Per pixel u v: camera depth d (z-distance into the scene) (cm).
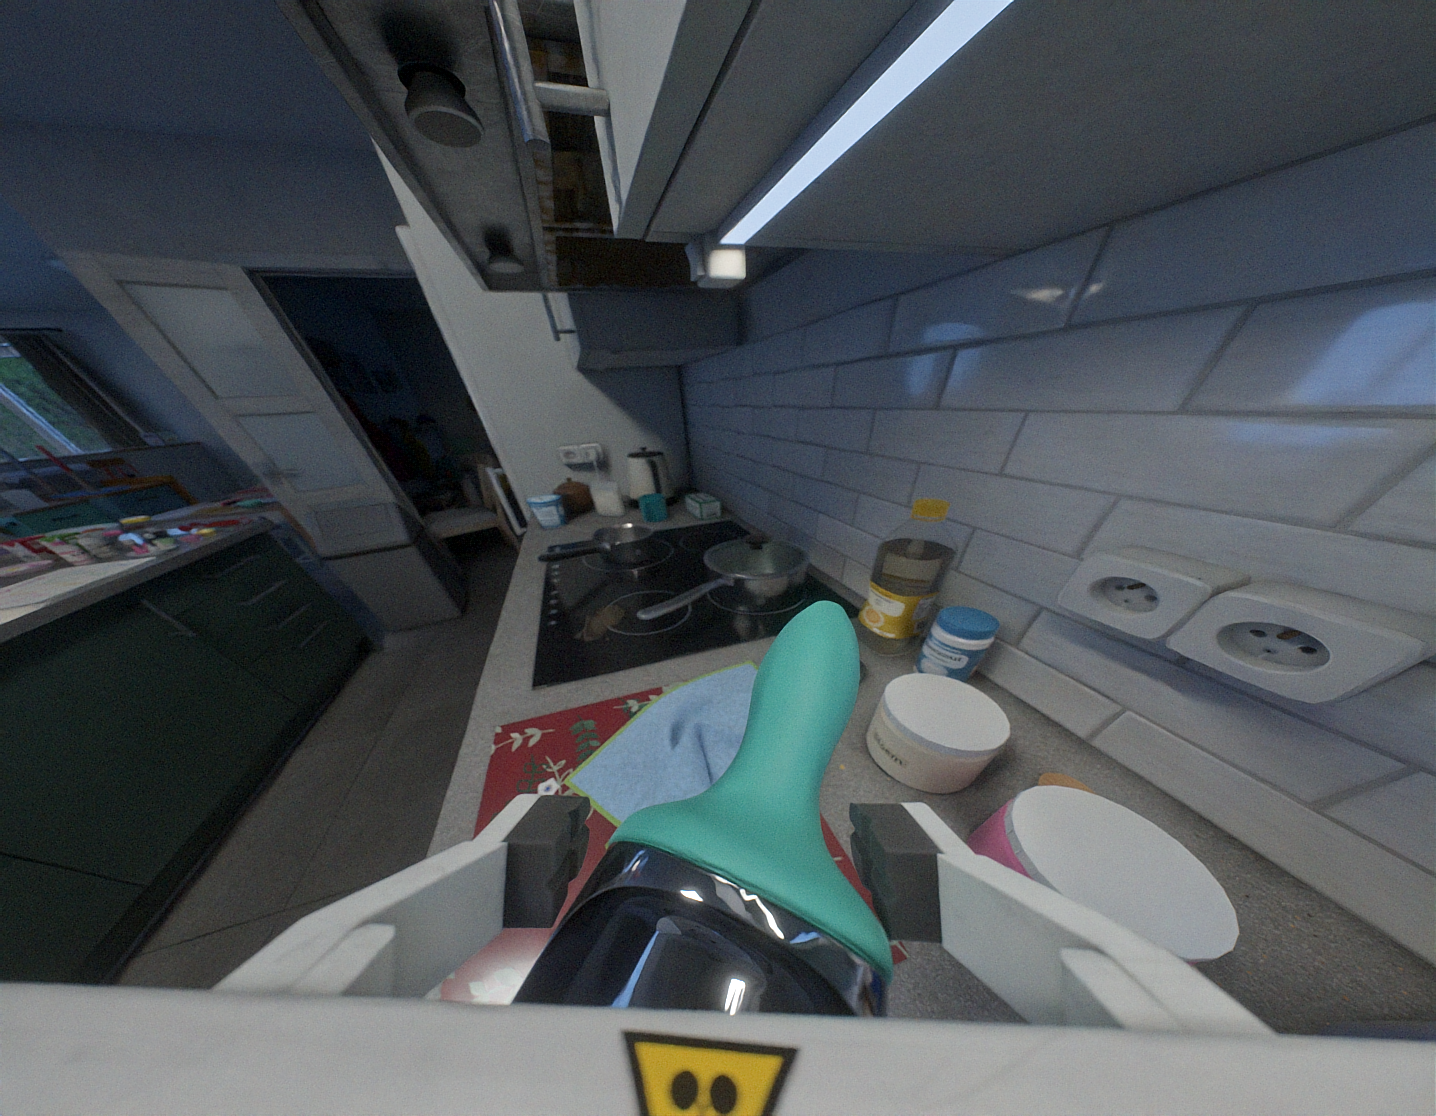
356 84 23.3
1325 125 16.8
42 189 135.4
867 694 44.7
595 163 31.4
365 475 208.7
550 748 39.9
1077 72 13.0
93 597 87.4
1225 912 19.0
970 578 44.4
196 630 108.7
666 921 7.8
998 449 37.1
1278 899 25.6
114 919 78.3
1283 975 22.4
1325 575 22.0
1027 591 38.4
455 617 210.2
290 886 93.3
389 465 318.8
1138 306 25.9
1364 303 18.8
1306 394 20.9
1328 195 18.9
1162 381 25.8
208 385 164.1
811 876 5.7
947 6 9.7
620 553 81.3
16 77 111.6
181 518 205.4
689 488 150.0
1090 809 23.8
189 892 93.3
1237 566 25.0
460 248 46.7
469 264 52.0
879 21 10.8
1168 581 25.1
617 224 22.8
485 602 224.6
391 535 174.5
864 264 46.4
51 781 75.6
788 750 8.8
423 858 97.6
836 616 15.3
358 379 314.4
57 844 74.1
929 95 13.7
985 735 29.2
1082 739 37.6
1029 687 41.2
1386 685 21.2
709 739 38.8
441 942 5.4
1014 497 37.0
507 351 107.7
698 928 7.8
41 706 77.2
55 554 110.0
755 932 7.4
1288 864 26.7
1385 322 18.4
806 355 60.8
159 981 78.6
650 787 33.5
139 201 142.5
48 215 138.8
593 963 6.8
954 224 25.1
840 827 31.3
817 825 7.6
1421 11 11.5
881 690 45.1
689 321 76.4
